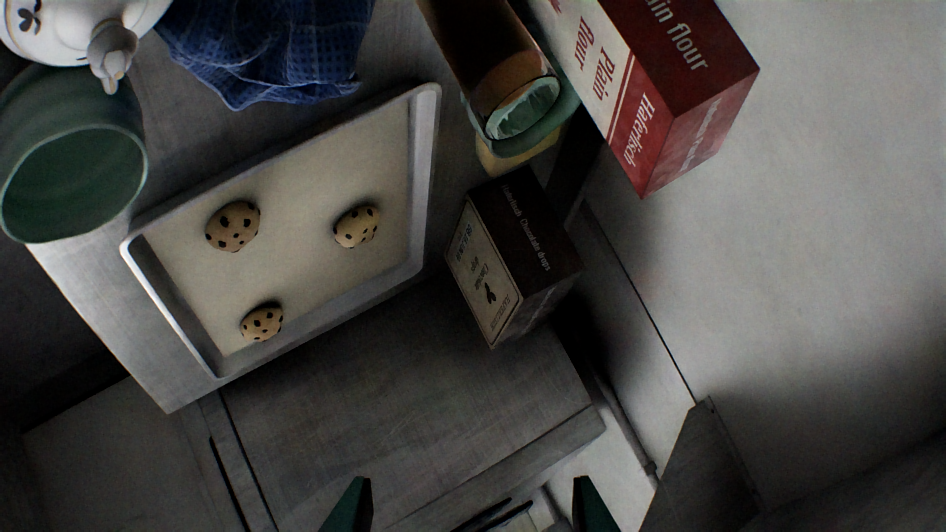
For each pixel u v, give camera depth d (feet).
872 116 1.931
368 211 2.861
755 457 3.189
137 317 2.655
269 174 2.369
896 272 2.047
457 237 3.592
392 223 3.163
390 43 2.179
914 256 1.947
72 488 8.627
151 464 8.888
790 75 2.201
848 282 2.282
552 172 3.659
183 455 8.982
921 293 1.960
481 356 4.020
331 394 3.864
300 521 3.629
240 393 3.810
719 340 3.155
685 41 1.775
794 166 2.345
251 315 3.089
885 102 1.859
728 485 3.305
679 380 3.583
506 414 3.928
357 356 3.947
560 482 5.936
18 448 8.285
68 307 8.035
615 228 3.651
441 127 2.754
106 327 2.582
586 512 0.700
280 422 3.785
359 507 0.723
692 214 3.011
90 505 8.593
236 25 1.598
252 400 3.805
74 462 8.745
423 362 3.975
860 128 1.997
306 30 1.751
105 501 8.642
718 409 3.356
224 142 2.131
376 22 2.064
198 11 1.505
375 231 3.138
